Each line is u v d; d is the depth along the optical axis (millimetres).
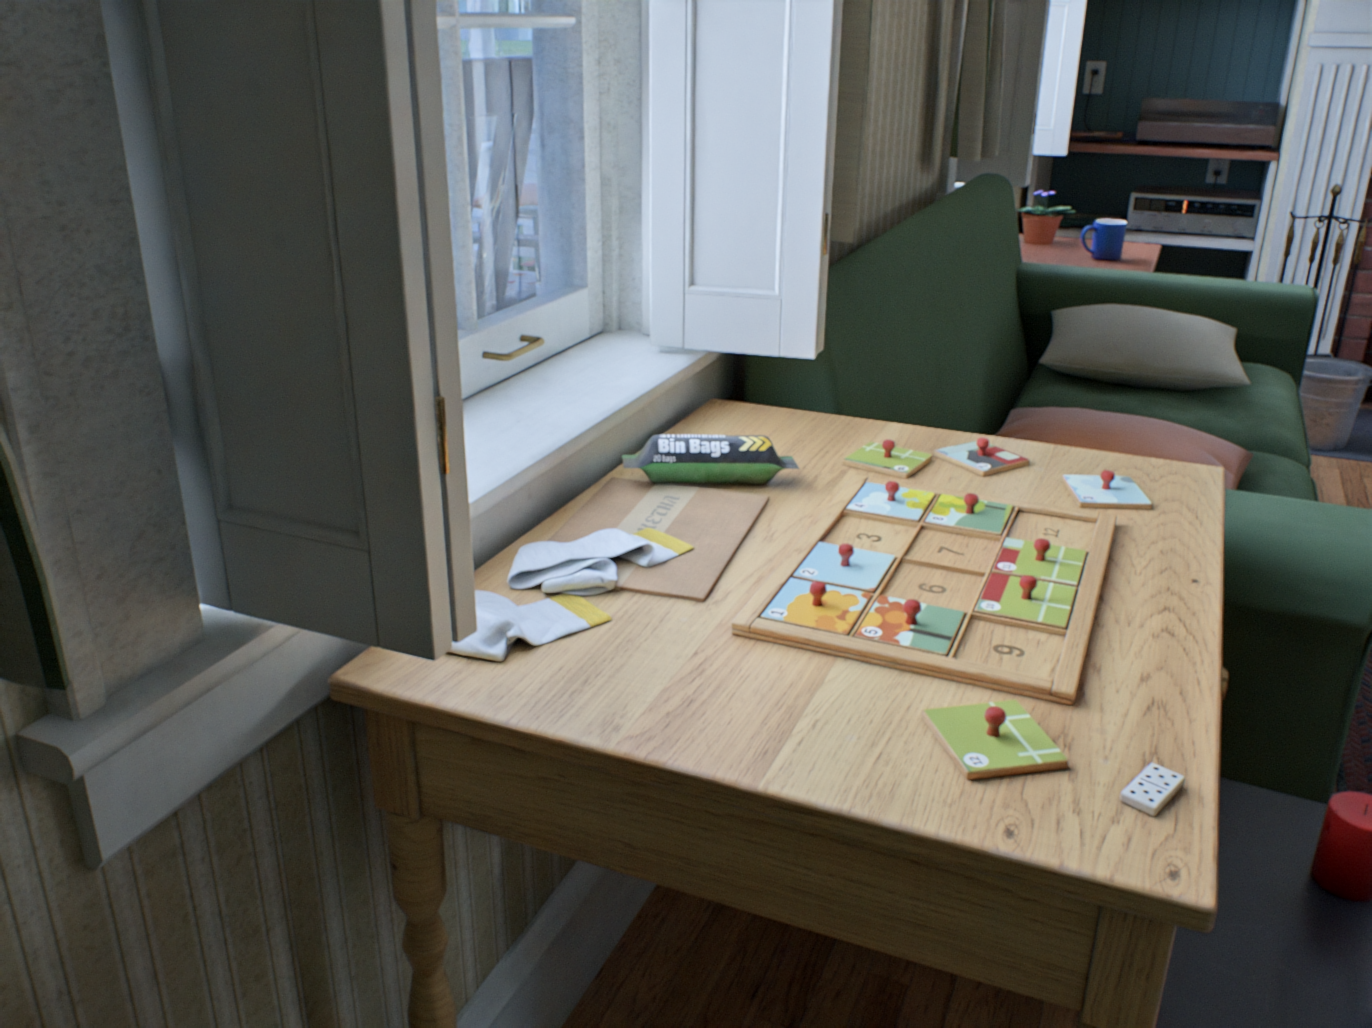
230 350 759
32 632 553
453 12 1217
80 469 704
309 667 934
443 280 714
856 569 1075
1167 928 724
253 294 735
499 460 1156
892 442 1354
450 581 782
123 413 727
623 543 1109
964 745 826
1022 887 760
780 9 1337
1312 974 1010
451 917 1247
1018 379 2818
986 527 1166
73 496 703
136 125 718
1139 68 4378
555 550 1095
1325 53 3682
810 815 779
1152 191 4254
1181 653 963
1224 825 1195
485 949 1331
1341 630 1426
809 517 1217
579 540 1136
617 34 1492
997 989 1592
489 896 1319
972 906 780
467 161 1278
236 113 692
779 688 908
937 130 2821
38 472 672
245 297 738
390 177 660
